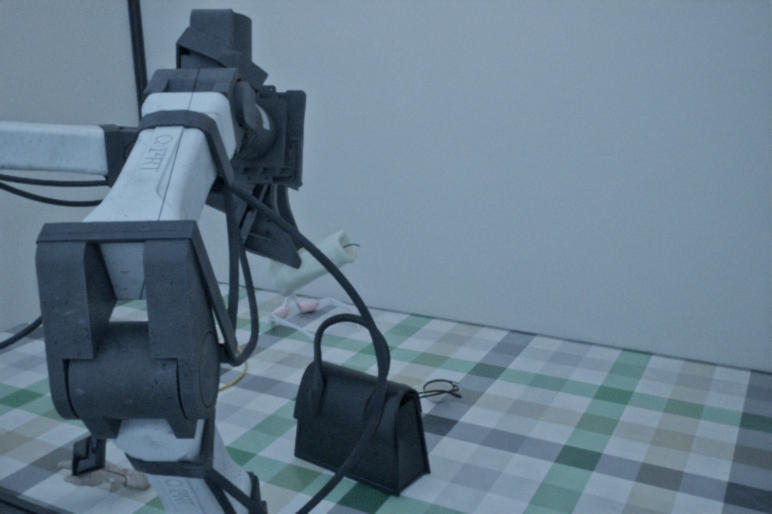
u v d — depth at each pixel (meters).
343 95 1.605
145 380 0.481
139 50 1.801
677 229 1.367
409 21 1.499
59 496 1.026
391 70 1.542
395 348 1.481
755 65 1.249
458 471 1.070
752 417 1.203
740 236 1.323
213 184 0.633
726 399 1.261
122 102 1.800
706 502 0.992
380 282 1.677
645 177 1.370
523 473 1.063
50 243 0.468
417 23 1.493
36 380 1.368
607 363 1.401
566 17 1.364
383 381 0.649
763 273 1.321
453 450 1.123
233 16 0.713
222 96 0.619
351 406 1.030
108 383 0.481
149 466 0.556
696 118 1.309
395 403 0.997
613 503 0.993
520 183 1.478
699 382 1.322
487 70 1.453
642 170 1.370
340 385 1.046
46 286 0.468
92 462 0.937
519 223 1.499
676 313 1.405
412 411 1.032
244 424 1.206
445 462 1.092
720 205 1.325
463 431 1.175
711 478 1.044
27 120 1.587
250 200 0.626
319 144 1.661
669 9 1.286
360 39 1.556
